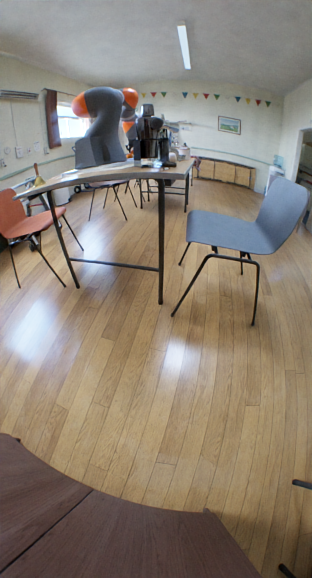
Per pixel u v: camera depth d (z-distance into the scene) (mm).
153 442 498
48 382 671
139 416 586
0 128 994
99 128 482
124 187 3183
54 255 1446
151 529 128
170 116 2798
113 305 1016
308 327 792
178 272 1201
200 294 1053
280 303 960
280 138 2218
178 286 1107
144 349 818
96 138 504
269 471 296
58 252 1476
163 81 1982
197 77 1688
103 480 356
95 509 173
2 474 139
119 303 1026
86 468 389
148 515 189
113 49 786
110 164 561
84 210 2269
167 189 2914
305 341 728
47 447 429
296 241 1637
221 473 354
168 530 126
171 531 122
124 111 709
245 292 1048
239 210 2205
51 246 1577
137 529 124
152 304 1013
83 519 121
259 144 2627
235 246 634
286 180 506
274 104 1583
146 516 183
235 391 626
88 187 3490
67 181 455
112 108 421
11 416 494
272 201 641
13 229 963
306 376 577
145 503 282
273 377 631
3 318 939
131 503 245
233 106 2091
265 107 1760
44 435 470
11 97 766
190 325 903
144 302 1026
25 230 909
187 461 422
